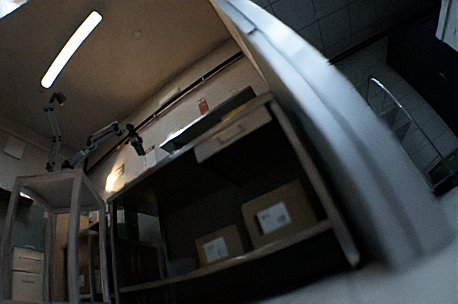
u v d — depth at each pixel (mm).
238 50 2325
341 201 904
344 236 631
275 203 994
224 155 1114
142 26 2073
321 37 2808
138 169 2365
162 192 1460
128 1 1782
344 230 639
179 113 2376
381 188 389
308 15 2456
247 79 2038
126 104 2893
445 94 1612
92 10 1704
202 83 2335
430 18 1852
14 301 527
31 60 1793
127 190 1314
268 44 759
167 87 2788
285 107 1354
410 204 330
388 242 338
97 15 1720
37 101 2249
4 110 2070
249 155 1183
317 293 520
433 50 1720
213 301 1306
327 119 521
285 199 980
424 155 1881
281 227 930
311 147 1095
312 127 688
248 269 1302
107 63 2285
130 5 1826
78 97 2496
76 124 2837
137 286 984
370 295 279
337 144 482
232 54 2348
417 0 2308
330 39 2859
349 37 2879
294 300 554
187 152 1168
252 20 863
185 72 2710
